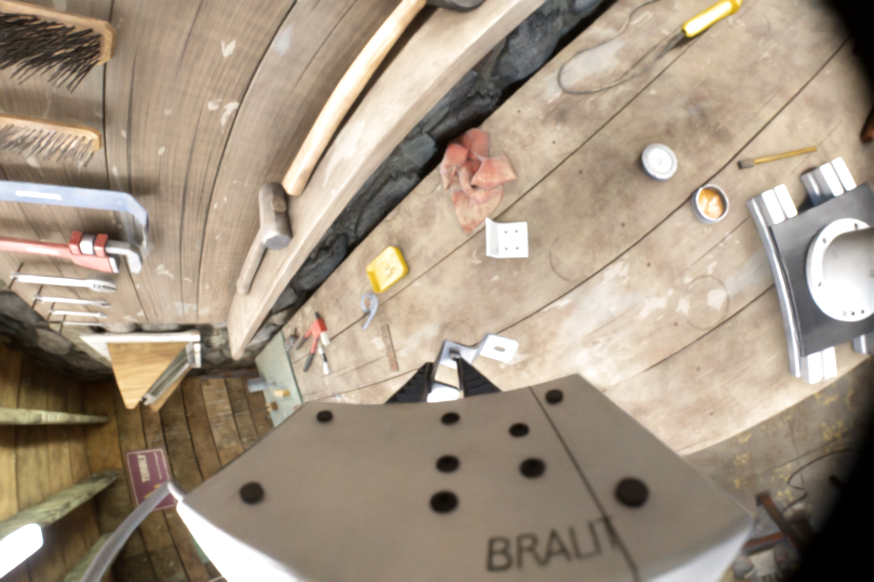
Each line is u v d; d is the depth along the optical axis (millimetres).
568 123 298
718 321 119
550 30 248
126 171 202
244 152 290
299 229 297
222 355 1197
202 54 153
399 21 149
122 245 248
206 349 994
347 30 198
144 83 139
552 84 308
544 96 324
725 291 116
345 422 69
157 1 84
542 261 343
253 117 252
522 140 366
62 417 347
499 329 388
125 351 540
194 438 1109
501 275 395
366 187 517
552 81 307
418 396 114
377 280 612
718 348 113
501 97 397
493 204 410
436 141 476
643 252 218
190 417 1186
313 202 276
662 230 195
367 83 222
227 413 1404
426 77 164
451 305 464
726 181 111
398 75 188
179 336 693
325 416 71
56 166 124
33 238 146
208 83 184
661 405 161
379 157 219
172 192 275
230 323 657
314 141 238
